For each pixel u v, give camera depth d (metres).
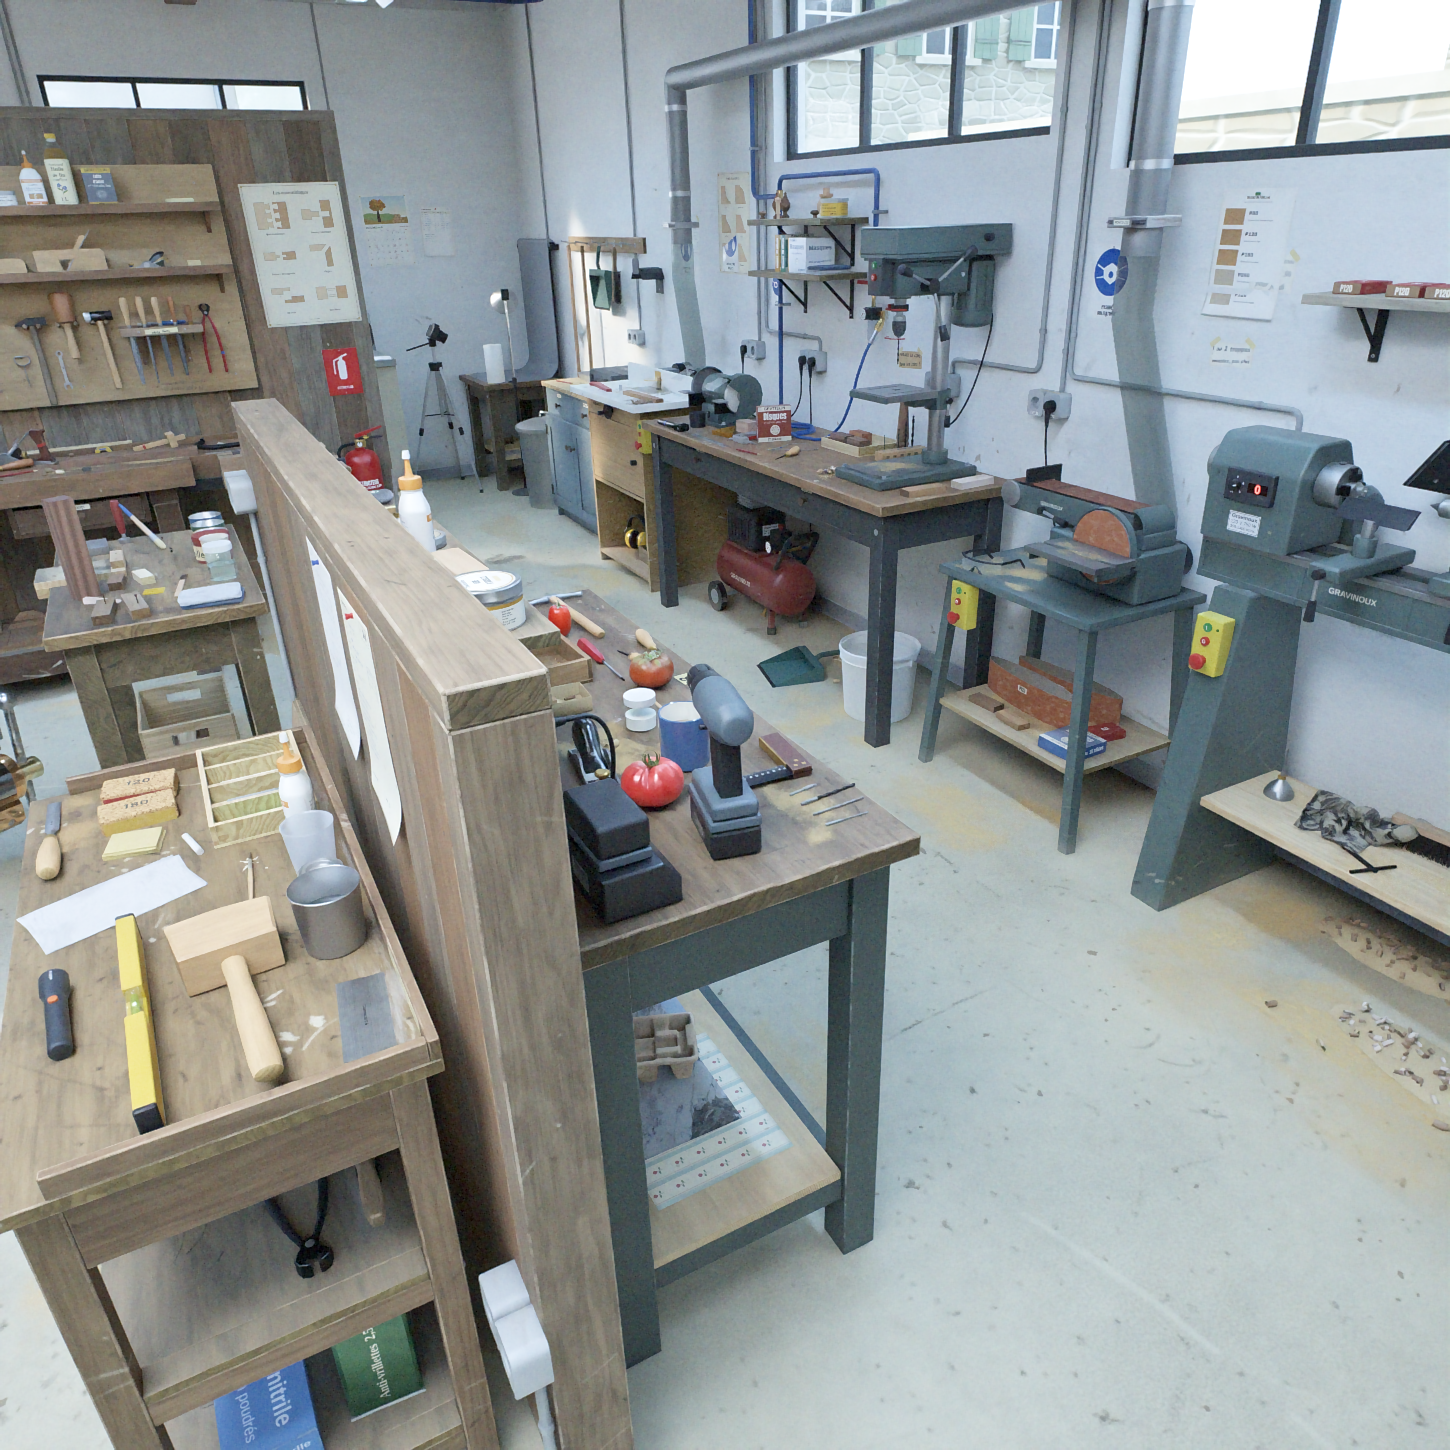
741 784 1.450
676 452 4.503
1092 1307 1.770
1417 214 2.286
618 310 6.107
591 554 5.774
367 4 6.299
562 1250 1.260
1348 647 2.649
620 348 6.205
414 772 1.185
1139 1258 1.850
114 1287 1.355
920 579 4.147
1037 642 3.513
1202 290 2.782
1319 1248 1.858
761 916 1.480
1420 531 2.431
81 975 1.373
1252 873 2.890
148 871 1.586
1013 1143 2.083
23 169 3.944
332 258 4.626
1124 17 2.802
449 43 6.607
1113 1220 1.920
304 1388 1.485
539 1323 1.308
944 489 3.341
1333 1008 2.400
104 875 1.585
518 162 6.986
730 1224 1.703
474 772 0.970
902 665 3.689
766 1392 1.658
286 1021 1.284
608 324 6.280
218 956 1.326
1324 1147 2.054
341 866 1.423
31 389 4.259
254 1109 1.128
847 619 4.666
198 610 2.667
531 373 7.254
